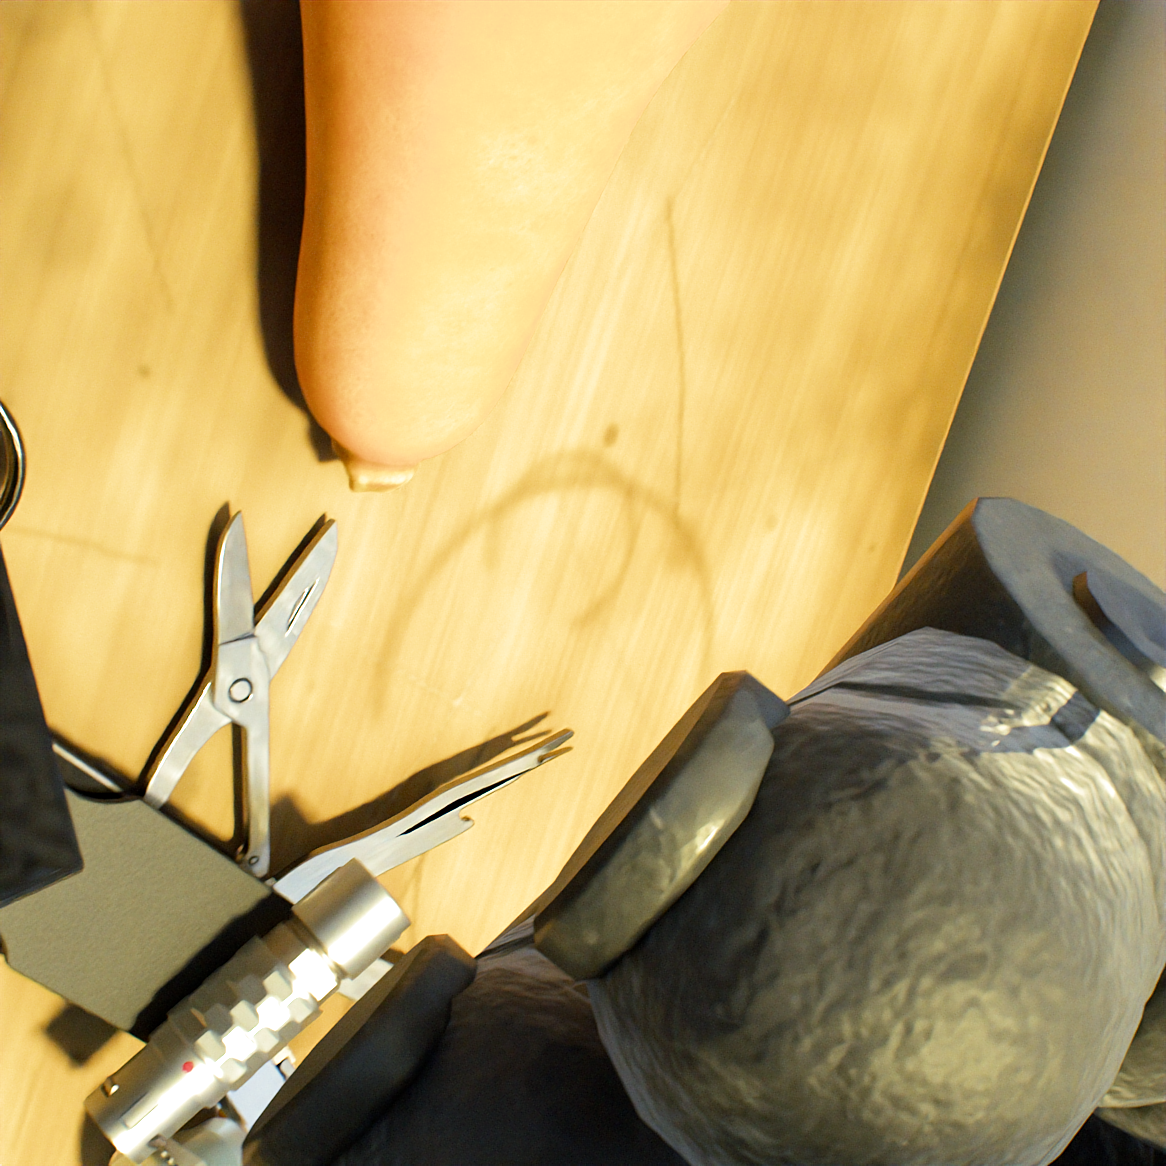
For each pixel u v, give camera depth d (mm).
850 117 313
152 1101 247
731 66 293
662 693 325
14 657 126
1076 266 354
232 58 239
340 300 231
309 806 282
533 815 313
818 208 314
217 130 240
